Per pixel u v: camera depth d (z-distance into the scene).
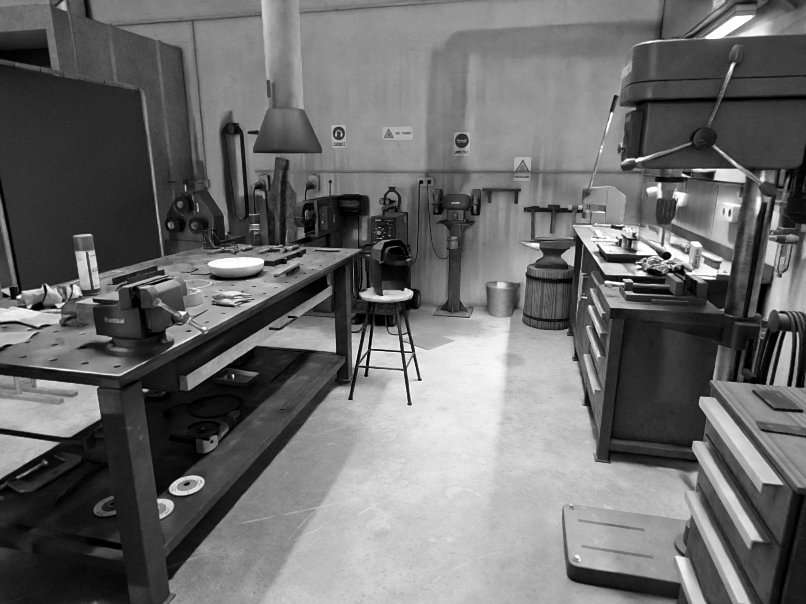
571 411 2.942
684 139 1.427
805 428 1.082
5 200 2.957
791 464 0.962
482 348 3.937
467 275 5.047
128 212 3.877
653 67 1.370
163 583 1.602
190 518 1.753
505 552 1.880
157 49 4.815
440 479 2.313
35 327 1.671
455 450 2.546
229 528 2.006
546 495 2.201
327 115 4.982
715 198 2.748
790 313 1.749
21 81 3.008
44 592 1.708
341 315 3.161
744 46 1.278
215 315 1.799
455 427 2.766
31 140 3.090
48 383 3.325
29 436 1.457
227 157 5.290
